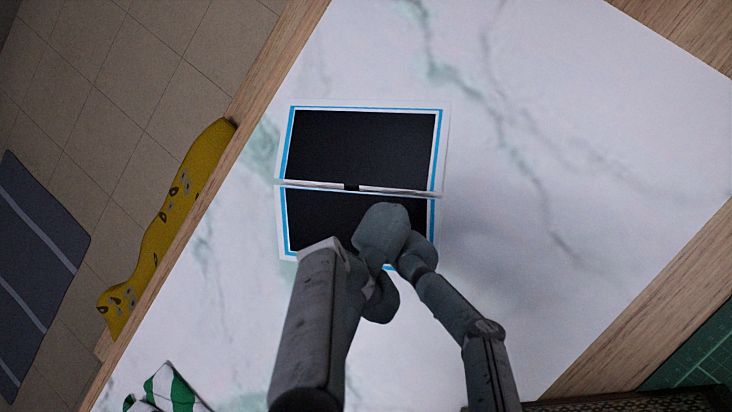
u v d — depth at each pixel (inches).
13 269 74.49
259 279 16.07
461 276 13.70
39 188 70.72
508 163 12.99
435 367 14.20
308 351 3.78
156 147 62.59
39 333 73.58
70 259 69.67
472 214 13.44
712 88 11.21
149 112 62.51
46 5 67.53
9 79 71.52
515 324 13.29
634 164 11.93
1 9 67.69
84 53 65.68
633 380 12.38
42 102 69.37
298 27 14.82
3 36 70.41
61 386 73.32
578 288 12.64
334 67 14.49
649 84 11.66
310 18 14.65
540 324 13.06
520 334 13.27
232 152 16.03
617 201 12.14
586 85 12.16
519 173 12.92
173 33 60.14
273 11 55.02
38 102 69.67
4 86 72.05
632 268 12.15
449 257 13.78
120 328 26.91
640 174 11.91
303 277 5.24
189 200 23.81
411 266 8.57
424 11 13.41
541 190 12.76
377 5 13.86
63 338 72.13
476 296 13.60
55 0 66.83
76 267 69.39
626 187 12.04
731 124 11.14
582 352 12.74
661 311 12.02
